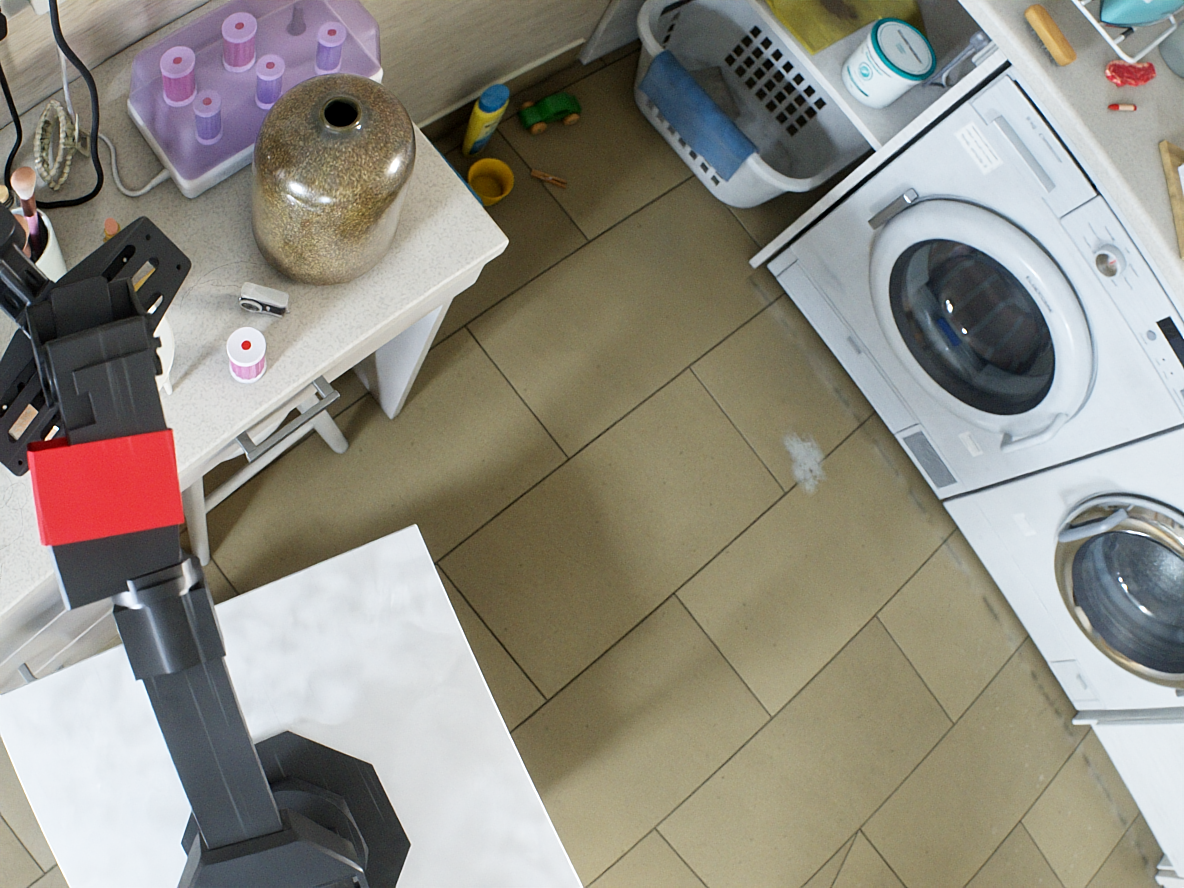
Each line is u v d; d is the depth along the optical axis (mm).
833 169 1824
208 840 441
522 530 1779
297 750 887
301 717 903
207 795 437
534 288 1870
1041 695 2047
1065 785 2029
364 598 942
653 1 1784
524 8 1580
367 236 855
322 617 927
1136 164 1196
